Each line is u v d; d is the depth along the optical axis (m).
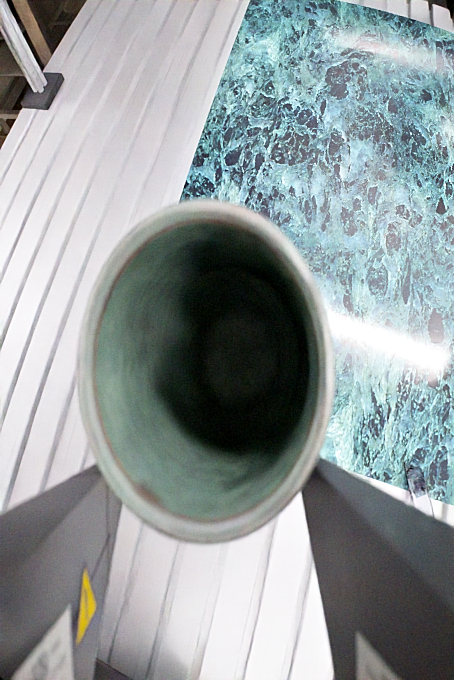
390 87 0.434
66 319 0.387
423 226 0.371
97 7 0.559
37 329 0.377
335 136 0.416
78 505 0.071
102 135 0.452
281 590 0.286
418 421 0.314
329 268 0.366
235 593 0.288
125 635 0.283
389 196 0.386
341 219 0.382
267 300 0.186
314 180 0.400
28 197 0.435
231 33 0.491
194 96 0.457
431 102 0.423
